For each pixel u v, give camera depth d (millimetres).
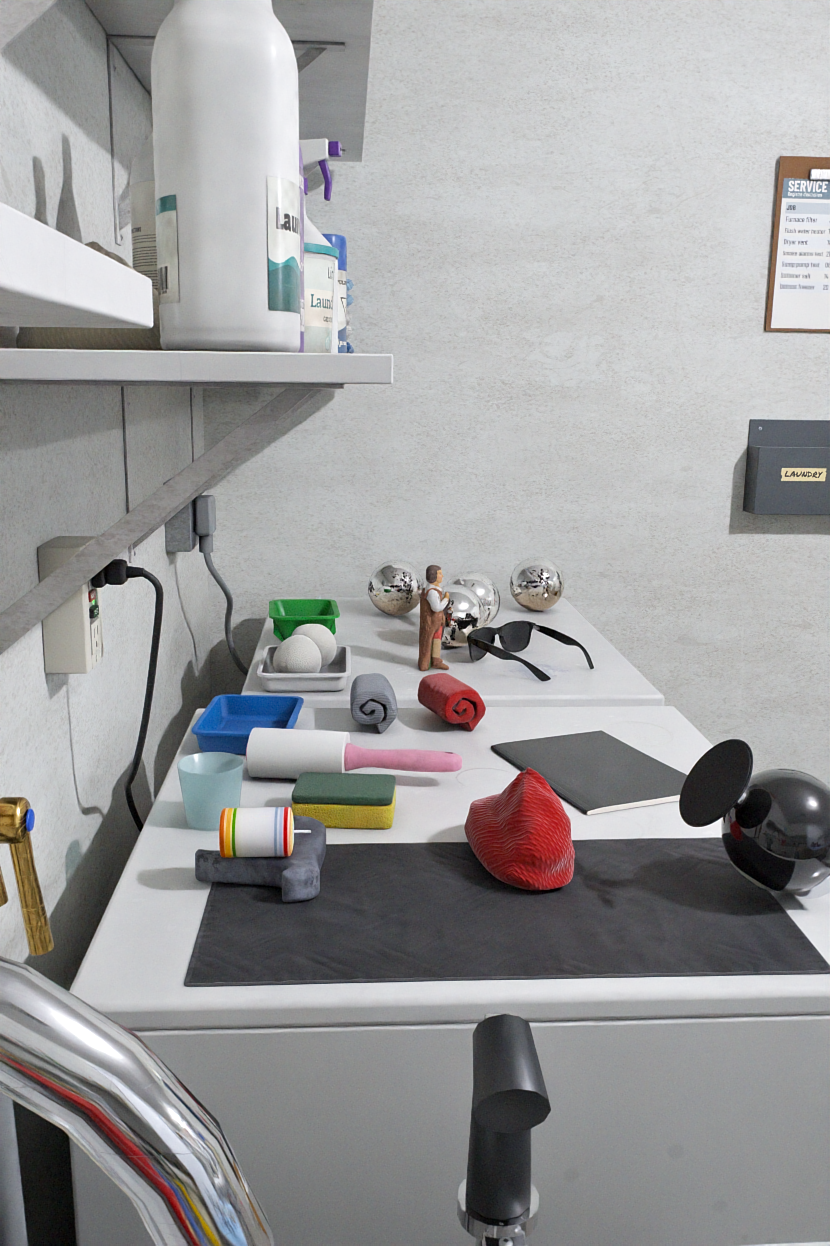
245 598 2171
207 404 2084
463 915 860
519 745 1249
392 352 2084
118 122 1307
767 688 2280
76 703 1105
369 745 1260
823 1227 807
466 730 1319
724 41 1997
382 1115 763
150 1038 739
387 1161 772
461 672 1582
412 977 770
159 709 1598
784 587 2234
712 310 2102
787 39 2003
